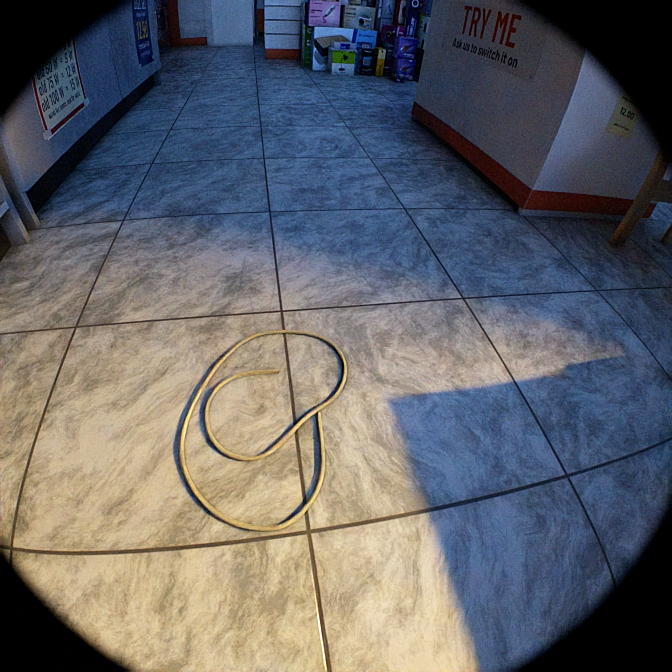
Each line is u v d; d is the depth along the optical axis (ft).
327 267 2.141
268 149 3.456
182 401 1.443
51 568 0.960
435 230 2.535
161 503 1.159
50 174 2.621
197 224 2.393
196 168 3.056
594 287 2.211
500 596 1.010
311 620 0.956
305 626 0.944
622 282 2.291
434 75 3.868
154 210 2.505
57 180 2.737
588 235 2.729
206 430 1.348
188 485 1.211
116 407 1.398
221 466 1.269
